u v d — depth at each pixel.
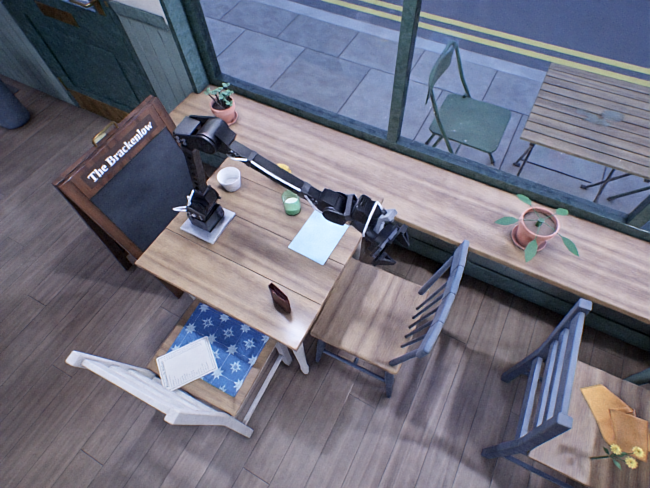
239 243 1.549
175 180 2.001
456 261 1.377
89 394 1.998
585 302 1.239
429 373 2.008
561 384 1.182
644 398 1.505
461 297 2.212
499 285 2.209
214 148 1.088
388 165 1.901
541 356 1.598
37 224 2.534
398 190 1.823
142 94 2.482
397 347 1.623
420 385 1.979
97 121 3.002
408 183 1.843
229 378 1.576
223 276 1.478
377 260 1.141
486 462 1.805
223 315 1.710
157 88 2.347
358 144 1.976
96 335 2.152
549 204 1.752
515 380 1.981
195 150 1.204
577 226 1.701
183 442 1.876
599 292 1.547
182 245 1.551
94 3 1.992
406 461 1.814
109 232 1.768
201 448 1.861
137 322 2.184
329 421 1.906
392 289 1.754
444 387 1.972
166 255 1.530
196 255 1.527
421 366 2.026
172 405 1.187
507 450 1.531
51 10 2.244
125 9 1.918
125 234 1.844
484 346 2.070
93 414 1.950
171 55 2.046
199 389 1.558
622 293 1.542
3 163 2.806
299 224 1.588
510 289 2.189
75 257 2.404
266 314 1.398
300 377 2.013
